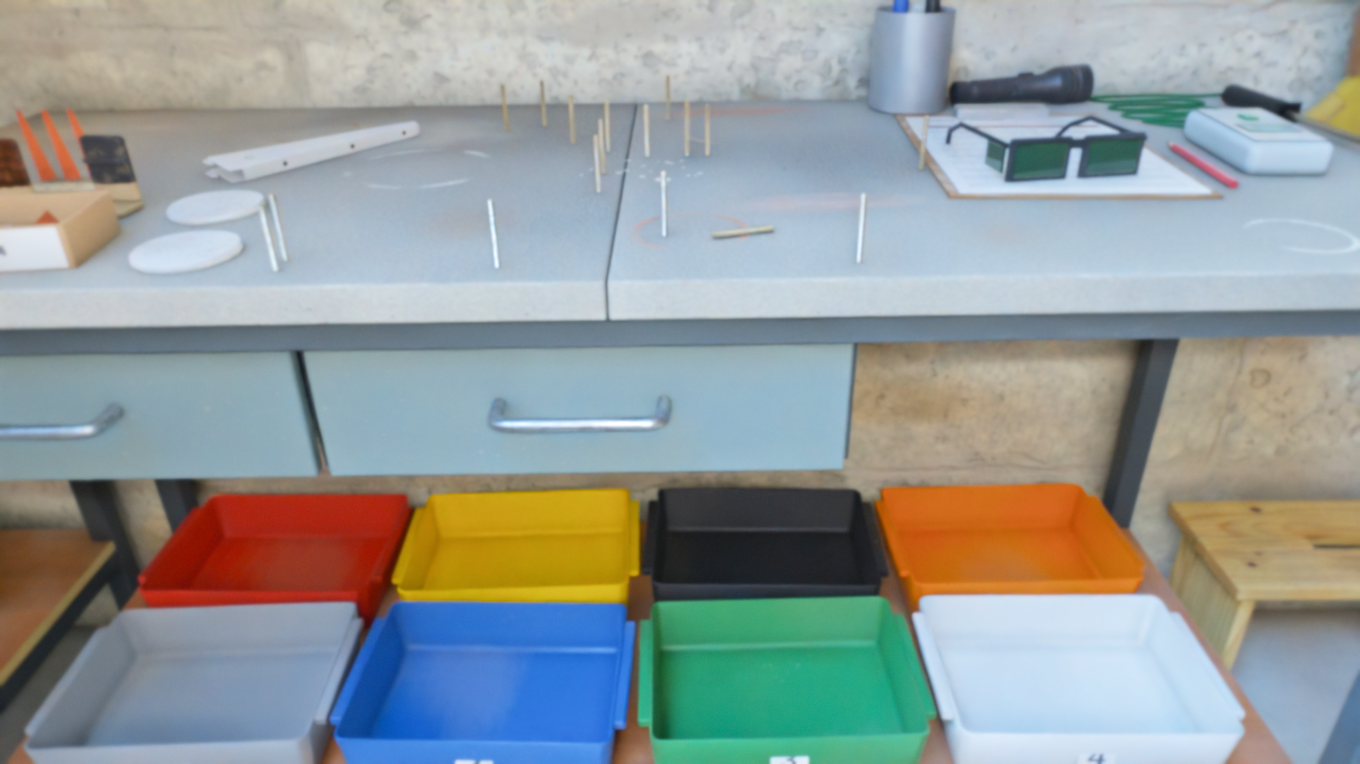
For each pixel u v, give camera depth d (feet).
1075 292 2.145
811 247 2.308
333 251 2.334
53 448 2.495
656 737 3.435
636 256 2.271
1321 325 2.261
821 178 2.837
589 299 2.152
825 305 2.160
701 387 2.411
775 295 2.148
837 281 2.132
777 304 2.158
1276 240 2.303
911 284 2.135
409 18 3.722
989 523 4.671
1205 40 3.760
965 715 3.633
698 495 4.616
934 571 4.389
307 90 3.854
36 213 2.439
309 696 3.768
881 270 2.166
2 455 2.506
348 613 3.928
